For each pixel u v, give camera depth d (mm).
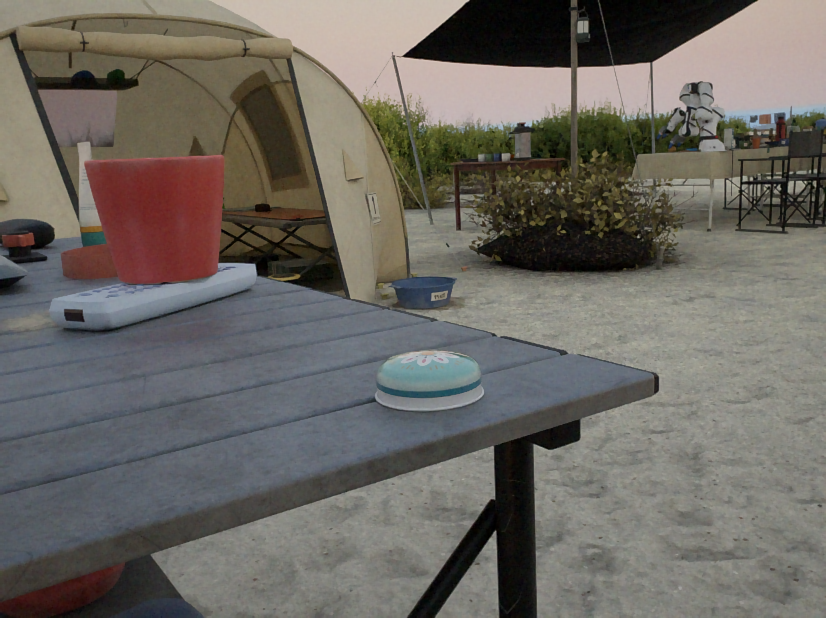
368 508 1902
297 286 715
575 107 7011
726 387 2700
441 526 1793
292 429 336
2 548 243
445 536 1746
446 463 2154
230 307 628
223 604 1522
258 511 279
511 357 436
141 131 6690
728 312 3862
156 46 4129
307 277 5474
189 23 5870
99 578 972
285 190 6628
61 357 487
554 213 5394
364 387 393
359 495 1977
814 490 1892
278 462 300
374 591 1540
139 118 6619
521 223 5555
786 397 2570
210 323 569
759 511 1798
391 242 5234
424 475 2081
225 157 6916
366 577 1593
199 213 610
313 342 498
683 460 2101
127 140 6690
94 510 266
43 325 590
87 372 448
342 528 1807
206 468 297
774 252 5781
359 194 4723
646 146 22537
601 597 1485
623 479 1999
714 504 1841
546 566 1602
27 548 242
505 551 427
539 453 2194
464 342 485
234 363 452
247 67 6064
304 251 6618
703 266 5300
